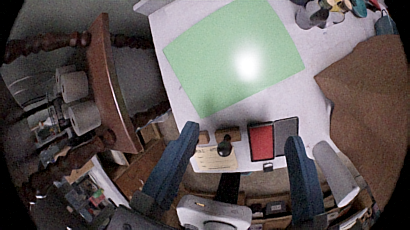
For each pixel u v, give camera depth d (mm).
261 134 230
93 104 200
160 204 51
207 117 269
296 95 201
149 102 376
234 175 918
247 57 202
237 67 212
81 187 2794
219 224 378
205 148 290
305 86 190
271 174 1252
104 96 184
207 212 411
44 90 260
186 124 105
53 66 196
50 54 142
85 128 176
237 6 178
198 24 208
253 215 1149
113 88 174
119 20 223
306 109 201
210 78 232
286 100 210
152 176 64
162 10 226
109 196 872
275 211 1078
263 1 160
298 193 56
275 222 901
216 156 288
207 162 302
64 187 2028
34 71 120
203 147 291
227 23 193
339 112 149
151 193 55
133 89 321
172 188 66
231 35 198
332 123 175
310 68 178
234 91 226
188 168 1586
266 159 243
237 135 239
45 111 518
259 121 238
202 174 1547
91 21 164
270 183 1292
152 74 407
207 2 197
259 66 200
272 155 235
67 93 151
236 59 209
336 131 160
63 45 109
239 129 243
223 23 195
